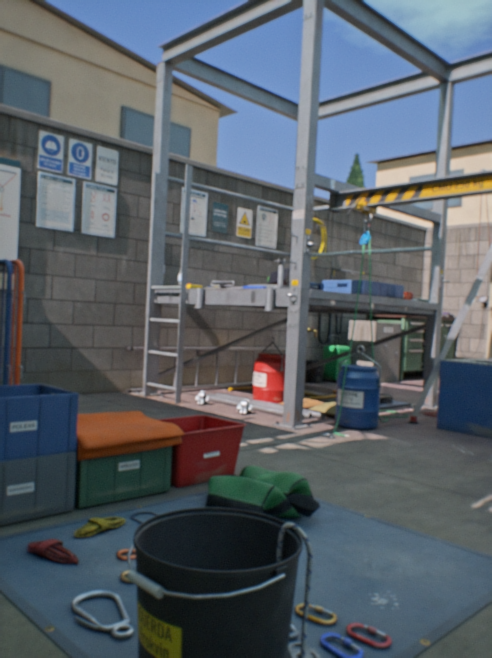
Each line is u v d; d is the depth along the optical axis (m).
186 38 4.965
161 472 2.358
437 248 5.269
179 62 5.119
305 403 4.692
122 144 5.177
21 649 1.246
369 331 7.134
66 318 4.917
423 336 8.412
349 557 1.817
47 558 1.701
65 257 4.883
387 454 3.295
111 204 5.151
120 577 1.583
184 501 2.282
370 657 1.278
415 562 1.804
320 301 4.124
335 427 3.912
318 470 2.865
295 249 3.973
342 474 2.813
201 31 4.823
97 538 1.868
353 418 3.984
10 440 1.926
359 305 4.456
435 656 1.298
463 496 2.545
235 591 0.991
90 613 1.403
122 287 5.280
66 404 2.061
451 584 1.662
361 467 2.968
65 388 4.943
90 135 4.958
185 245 4.755
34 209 4.678
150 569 1.034
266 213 6.513
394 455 3.278
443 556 1.863
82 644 1.273
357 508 2.308
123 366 5.330
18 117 4.540
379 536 2.010
